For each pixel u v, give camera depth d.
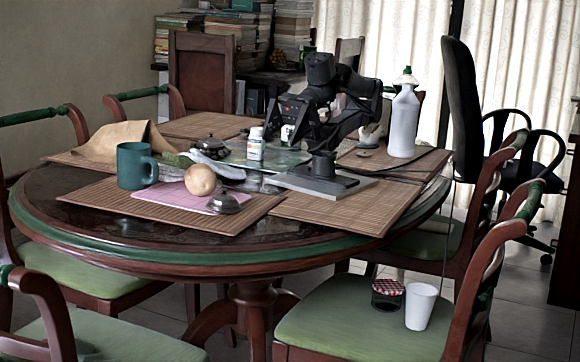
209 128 2.382
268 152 2.089
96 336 1.543
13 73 2.854
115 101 2.446
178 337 2.502
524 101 3.892
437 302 1.854
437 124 4.181
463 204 4.163
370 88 1.917
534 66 3.843
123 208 1.518
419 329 1.674
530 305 2.955
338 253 1.467
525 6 3.861
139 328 1.615
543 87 3.917
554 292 2.950
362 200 1.699
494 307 2.917
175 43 3.413
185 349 1.532
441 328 1.704
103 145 1.958
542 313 2.883
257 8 3.651
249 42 3.630
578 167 2.797
